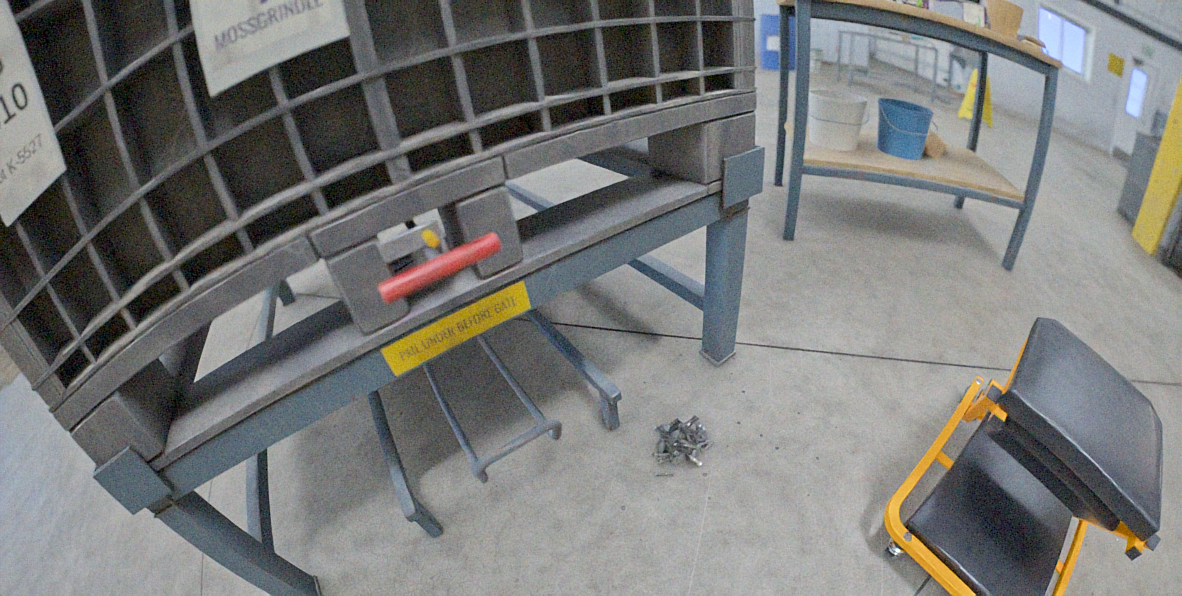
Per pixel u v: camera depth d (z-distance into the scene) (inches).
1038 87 129.83
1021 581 12.98
